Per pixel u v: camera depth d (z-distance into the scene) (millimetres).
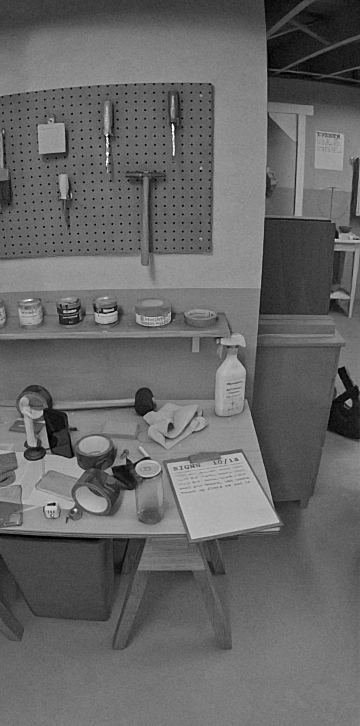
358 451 2505
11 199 1317
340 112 3814
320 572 1791
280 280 1791
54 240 1377
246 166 1301
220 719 1229
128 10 1077
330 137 3931
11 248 1386
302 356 1770
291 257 1755
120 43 1130
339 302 4566
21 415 1480
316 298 1817
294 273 1779
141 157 1269
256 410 1879
